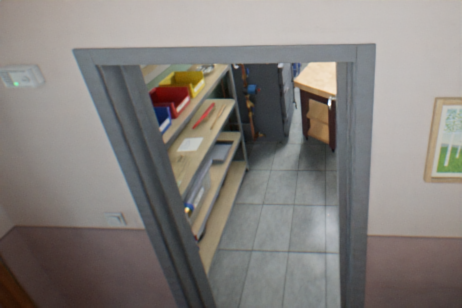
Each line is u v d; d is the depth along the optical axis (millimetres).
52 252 997
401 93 668
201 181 1437
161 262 965
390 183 782
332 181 2071
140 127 817
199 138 1571
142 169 821
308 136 2566
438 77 646
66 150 799
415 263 913
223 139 1999
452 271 919
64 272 1042
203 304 1176
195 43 645
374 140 726
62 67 690
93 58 661
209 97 2106
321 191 1991
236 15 613
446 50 619
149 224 888
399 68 642
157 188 890
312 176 2122
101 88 693
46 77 704
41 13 636
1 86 722
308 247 1626
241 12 610
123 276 1032
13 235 943
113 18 631
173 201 964
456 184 770
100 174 829
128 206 879
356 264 912
